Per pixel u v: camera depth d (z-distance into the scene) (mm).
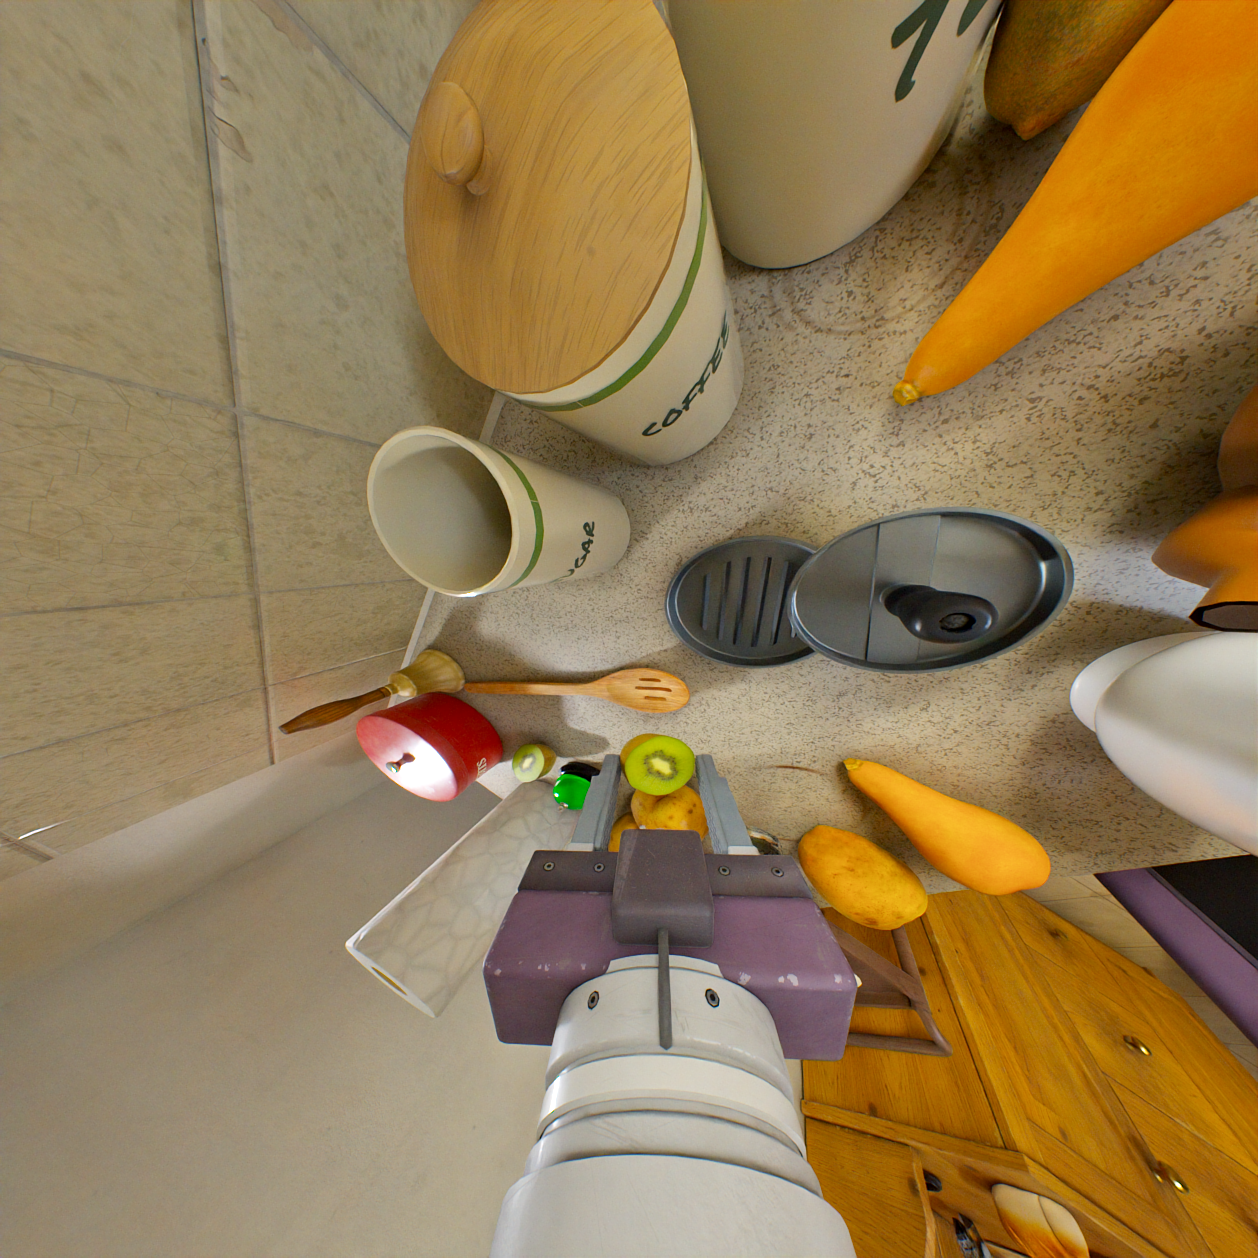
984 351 135
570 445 240
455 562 213
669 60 73
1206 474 144
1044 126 114
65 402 125
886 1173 577
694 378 139
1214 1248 526
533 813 402
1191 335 131
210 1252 387
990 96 113
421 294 112
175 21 92
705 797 196
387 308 166
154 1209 392
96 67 90
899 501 186
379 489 170
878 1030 729
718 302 120
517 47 72
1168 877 391
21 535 143
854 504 194
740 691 277
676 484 225
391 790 856
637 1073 72
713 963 98
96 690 212
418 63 121
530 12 72
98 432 136
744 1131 65
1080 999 846
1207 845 202
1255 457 112
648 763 226
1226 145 89
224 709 297
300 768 496
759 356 181
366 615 327
